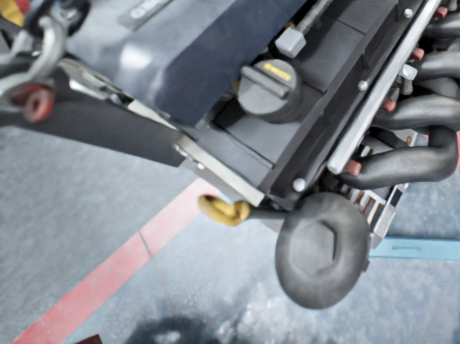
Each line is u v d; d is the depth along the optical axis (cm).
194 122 27.2
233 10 26.9
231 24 27.0
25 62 21.3
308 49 35.0
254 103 27.2
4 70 20.7
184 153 36.0
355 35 36.1
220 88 28.4
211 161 34.7
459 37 49.0
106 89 42.0
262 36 31.0
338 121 35.5
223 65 27.8
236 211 24.7
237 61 29.1
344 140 32.9
